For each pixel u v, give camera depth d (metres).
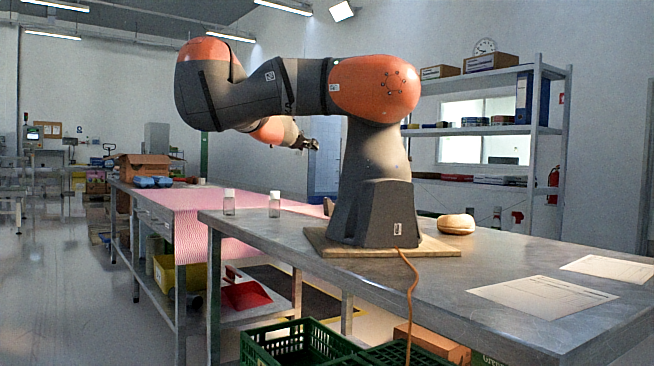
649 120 4.469
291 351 1.590
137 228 2.808
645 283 0.736
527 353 0.478
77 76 14.868
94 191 8.199
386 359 1.212
